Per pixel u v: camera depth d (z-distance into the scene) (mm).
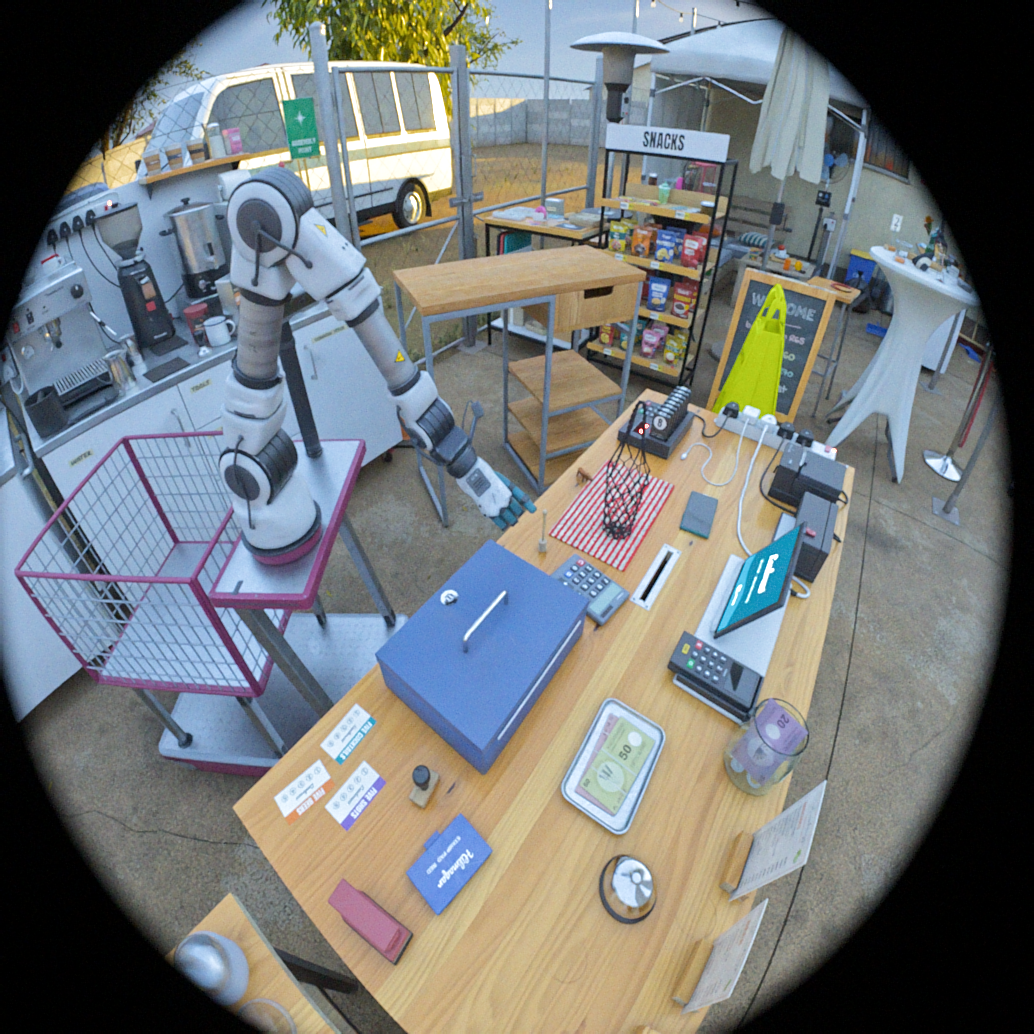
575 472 1312
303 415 1128
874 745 1449
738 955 411
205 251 1733
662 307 2916
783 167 2664
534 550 1095
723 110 5019
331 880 623
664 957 548
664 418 1304
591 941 569
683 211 2468
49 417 1242
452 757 757
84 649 1539
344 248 630
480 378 3436
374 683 855
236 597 869
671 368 2978
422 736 783
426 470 2626
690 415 1440
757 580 898
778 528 1116
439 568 2093
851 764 1413
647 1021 493
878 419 3030
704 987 461
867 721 1516
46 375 1397
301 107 2074
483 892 616
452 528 2280
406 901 607
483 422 2990
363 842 662
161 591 1323
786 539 915
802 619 937
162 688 1100
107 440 1403
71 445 1310
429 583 2031
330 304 654
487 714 712
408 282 1863
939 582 1957
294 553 927
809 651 881
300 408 1115
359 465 1204
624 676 859
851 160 4382
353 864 640
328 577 2062
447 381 3408
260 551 904
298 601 870
